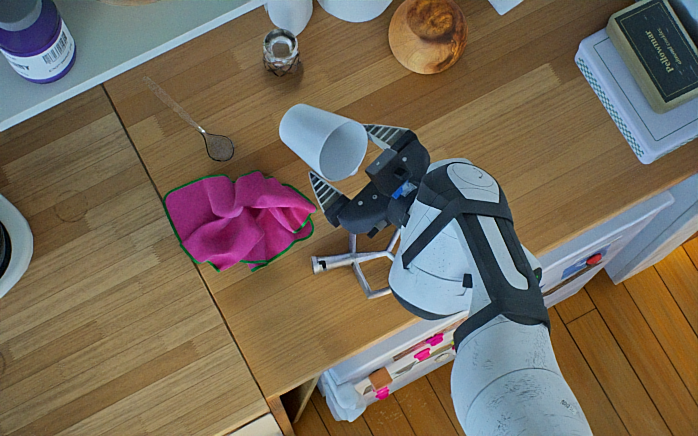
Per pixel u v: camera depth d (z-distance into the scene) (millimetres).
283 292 1733
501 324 1151
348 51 1832
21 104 1169
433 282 1314
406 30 1746
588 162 1788
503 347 1138
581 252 1825
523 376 1108
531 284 1185
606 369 2623
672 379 2618
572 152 1792
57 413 1685
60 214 1761
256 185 1743
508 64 1828
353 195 1772
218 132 1796
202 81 1817
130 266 1741
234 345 1712
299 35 1838
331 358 1709
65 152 1786
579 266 2050
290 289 1735
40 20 1081
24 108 1168
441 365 2503
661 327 2648
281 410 1944
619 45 1745
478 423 1106
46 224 1757
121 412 1686
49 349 1709
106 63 1181
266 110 1806
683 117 1743
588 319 2652
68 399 1691
